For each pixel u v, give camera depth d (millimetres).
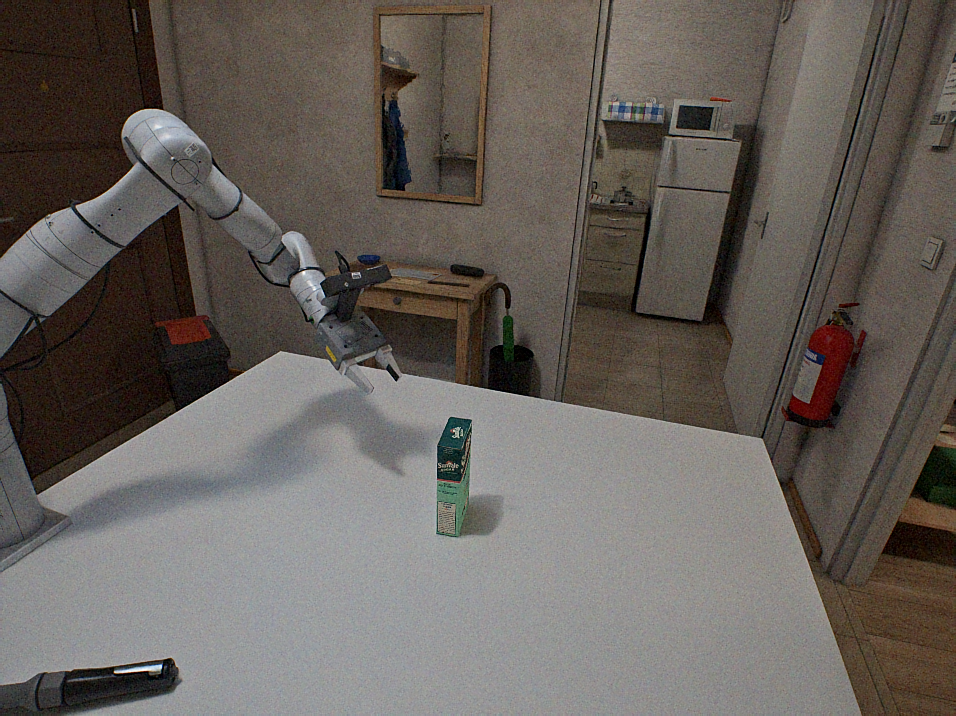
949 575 1811
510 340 2169
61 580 712
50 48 1844
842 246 1900
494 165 2162
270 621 679
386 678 616
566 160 2073
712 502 958
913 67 1636
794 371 2134
